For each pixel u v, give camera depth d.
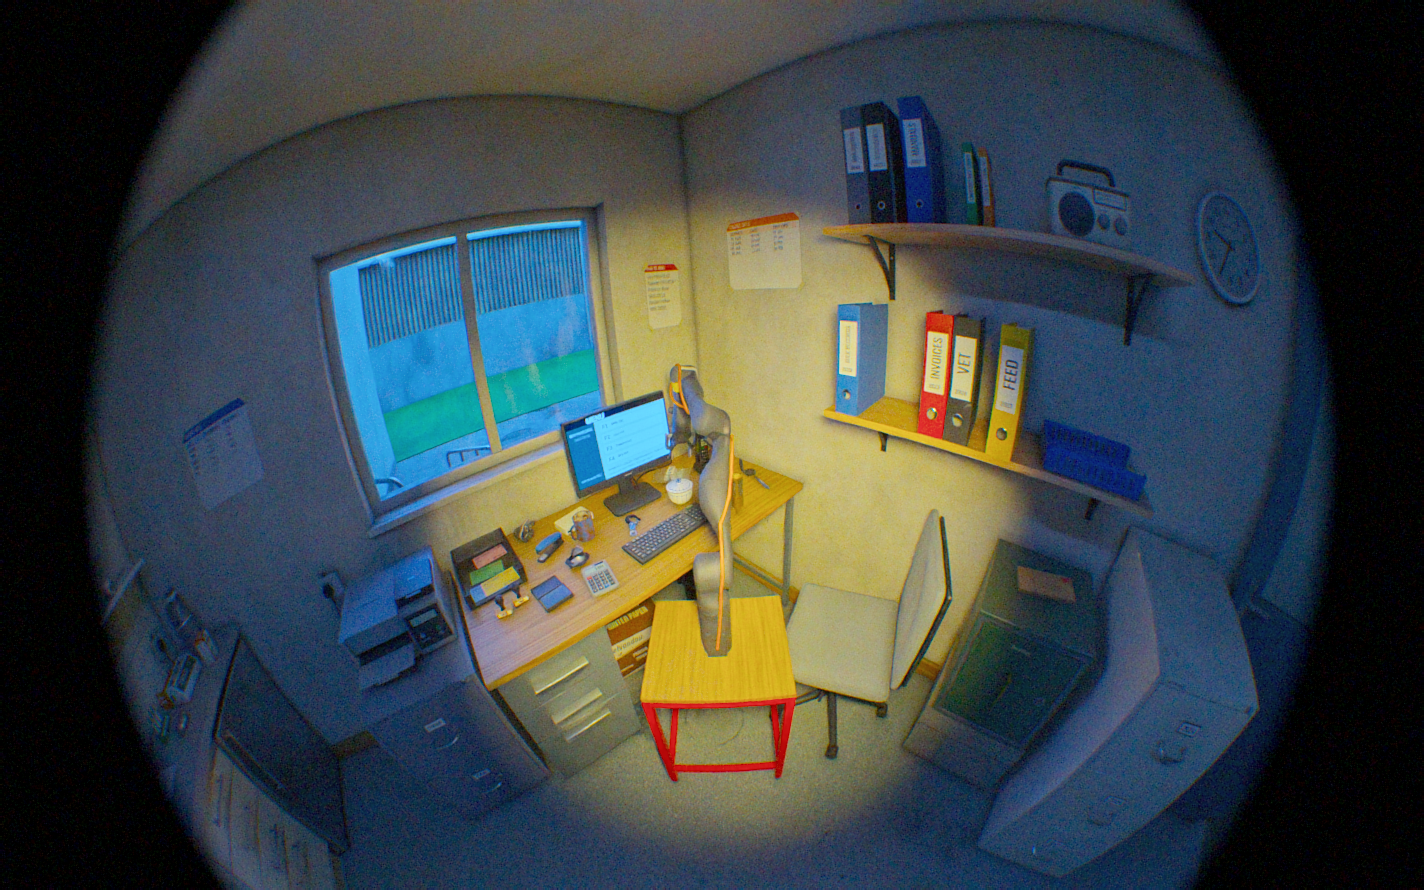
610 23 0.714
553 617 1.054
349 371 2.615
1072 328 0.700
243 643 0.488
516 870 0.728
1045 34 0.327
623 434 1.575
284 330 0.636
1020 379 0.679
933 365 0.868
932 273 1.012
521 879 0.699
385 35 0.329
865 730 1.260
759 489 1.689
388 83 0.531
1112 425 0.655
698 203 1.674
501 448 1.492
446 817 0.834
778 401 1.707
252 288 0.478
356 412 2.686
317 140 0.484
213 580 0.408
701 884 0.773
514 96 0.987
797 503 1.802
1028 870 0.437
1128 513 0.637
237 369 0.494
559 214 1.399
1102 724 0.385
